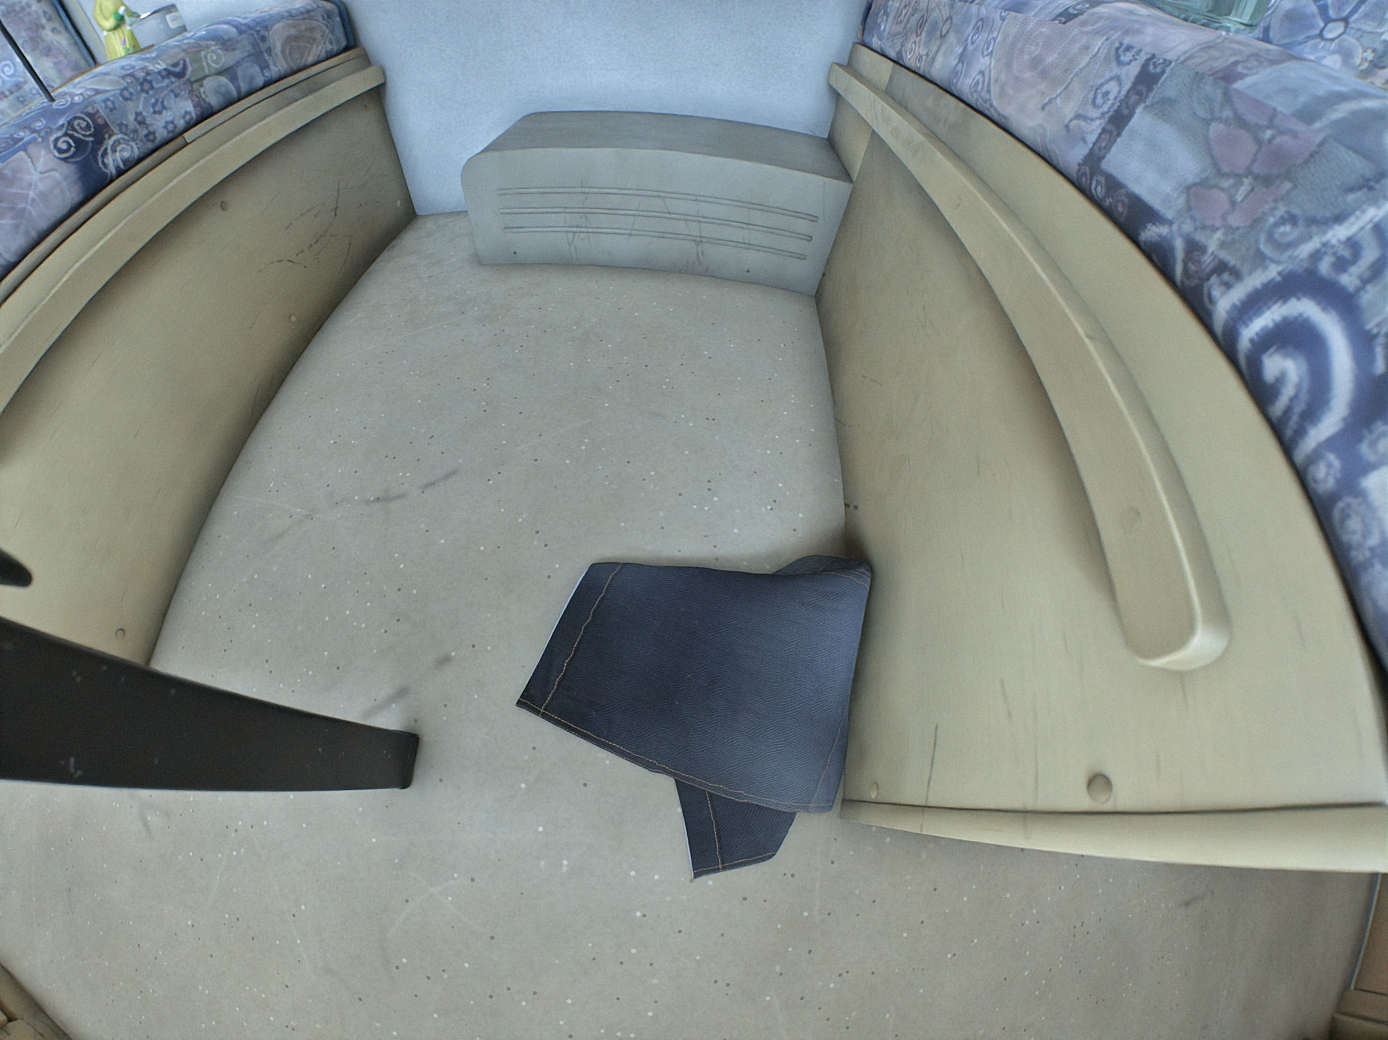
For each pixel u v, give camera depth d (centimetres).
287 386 50.0
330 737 23.1
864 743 31.8
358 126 42.9
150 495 34.6
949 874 30.6
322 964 28.5
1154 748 9.5
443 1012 27.7
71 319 19.6
